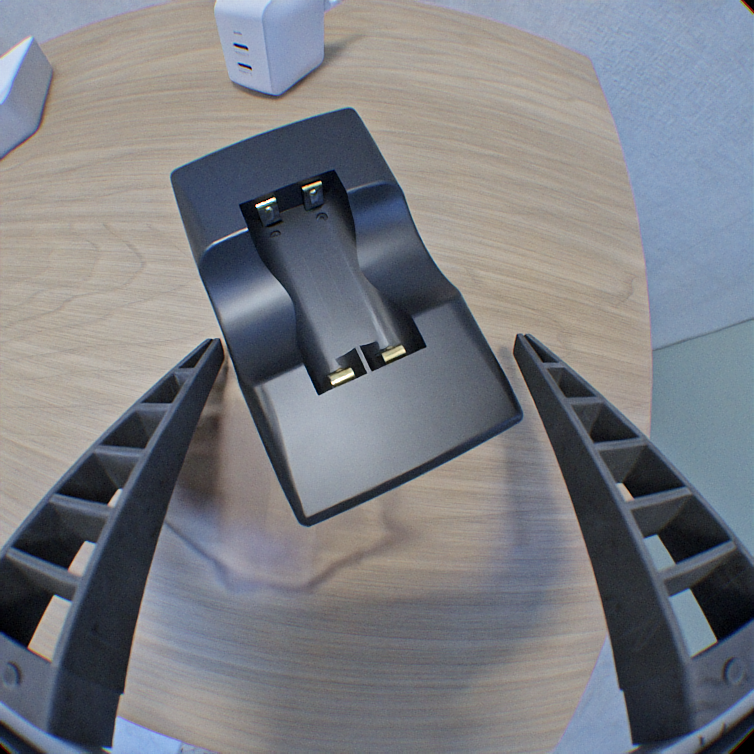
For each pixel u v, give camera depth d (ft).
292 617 0.334
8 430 0.329
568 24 0.471
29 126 0.371
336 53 0.452
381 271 0.358
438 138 0.434
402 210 0.357
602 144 0.470
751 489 1.196
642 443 0.208
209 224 0.311
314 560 0.346
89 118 0.405
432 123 0.438
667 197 0.880
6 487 0.317
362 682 0.326
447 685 0.331
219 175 0.320
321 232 0.363
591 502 0.200
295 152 0.330
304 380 0.298
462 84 0.459
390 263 0.360
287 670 0.322
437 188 0.420
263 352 0.327
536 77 0.483
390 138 0.428
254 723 0.303
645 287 0.431
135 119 0.408
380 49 0.461
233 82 0.429
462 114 0.447
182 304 0.374
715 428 1.573
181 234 0.386
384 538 0.353
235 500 0.347
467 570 0.356
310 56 0.393
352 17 0.475
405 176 0.419
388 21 0.479
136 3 0.456
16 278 0.358
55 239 0.371
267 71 0.366
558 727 0.324
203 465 0.351
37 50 0.326
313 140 0.334
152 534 0.201
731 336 1.515
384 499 0.360
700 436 1.689
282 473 0.287
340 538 0.352
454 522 0.364
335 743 0.306
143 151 0.400
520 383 0.392
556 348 0.402
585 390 0.266
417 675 0.332
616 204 0.449
